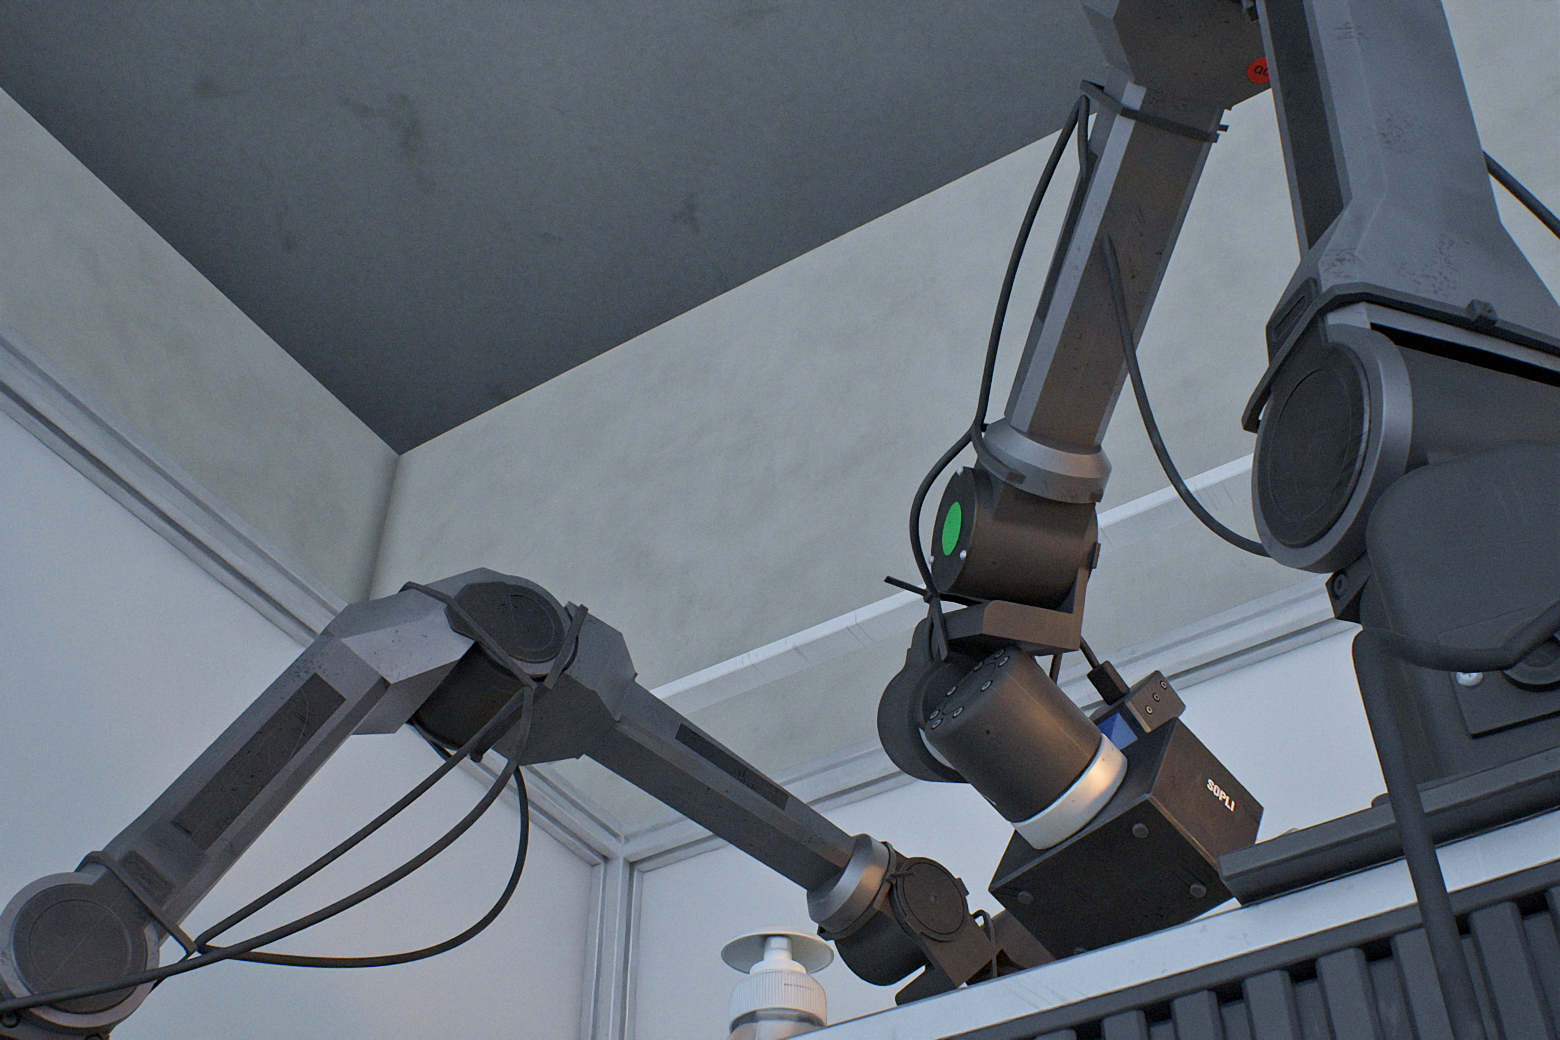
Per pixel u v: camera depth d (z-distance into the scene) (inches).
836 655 61.20
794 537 83.87
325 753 29.00
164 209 107.95
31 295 86.27
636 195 107.45
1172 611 67.98
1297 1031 9.98
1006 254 88.08
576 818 66.70
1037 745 26.72
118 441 52.27
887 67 100.33
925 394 84.88
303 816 55.27
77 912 23.82
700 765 34.10
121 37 98.28
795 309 95.78
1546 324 16.66
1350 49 18.19
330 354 117.50
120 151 104.47
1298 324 16.47
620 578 89.75
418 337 116.37
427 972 57.77
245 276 112.22
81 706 48.57
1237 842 26.69
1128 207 25.45
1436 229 16.89
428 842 60.52
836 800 65.45
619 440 97.69
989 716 26.65
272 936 23.55
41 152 90.74
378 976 55.51
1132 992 10.68
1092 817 26.83
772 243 110.33
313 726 28.94
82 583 50.38
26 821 45.26
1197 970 10.52
